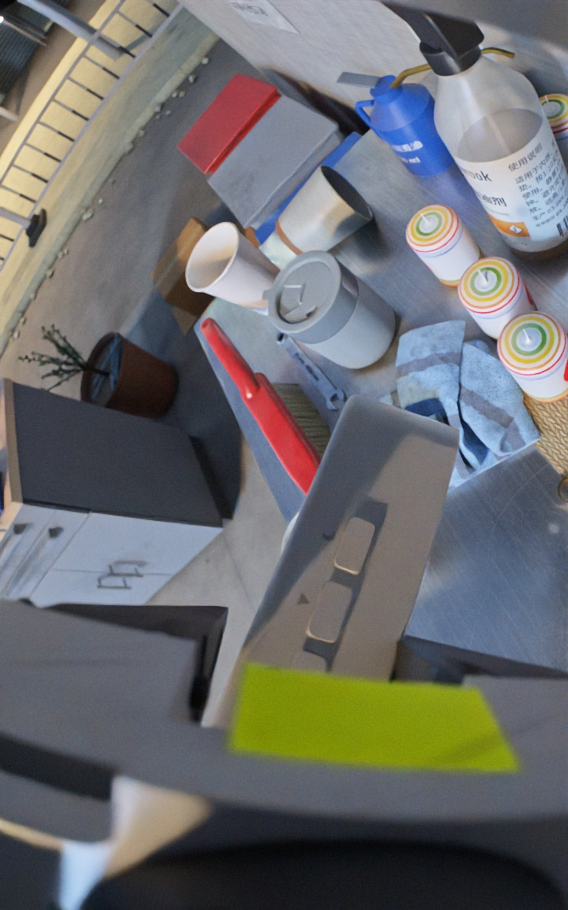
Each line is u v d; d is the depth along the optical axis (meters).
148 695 0.059
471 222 0.452
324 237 0.524
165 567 1.836
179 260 2.096
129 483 1.573
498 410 0.382
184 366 2.276
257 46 1.292
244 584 1.778
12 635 0.065
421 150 0.452
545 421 0.376
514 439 0.383
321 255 0.421
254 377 0.523
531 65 0.375
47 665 0.060
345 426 0.146
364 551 0.128
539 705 0.067
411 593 0.124
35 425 1.423
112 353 2.084
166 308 2.494
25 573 1.413
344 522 0.132
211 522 1.749
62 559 1.499
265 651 0.116
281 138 1.211
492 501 0.397
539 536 0.366
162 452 1.817
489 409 0.383
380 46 0.628
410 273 0.490
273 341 0.604
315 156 1.141
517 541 0.377
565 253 0.385
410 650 0.106
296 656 0.115
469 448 0.392
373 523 0.133
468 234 0.402
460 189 0.466
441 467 0.141
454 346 0.405
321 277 0.421
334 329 0.426
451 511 0.419
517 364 0.326
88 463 1.493
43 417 1.472
